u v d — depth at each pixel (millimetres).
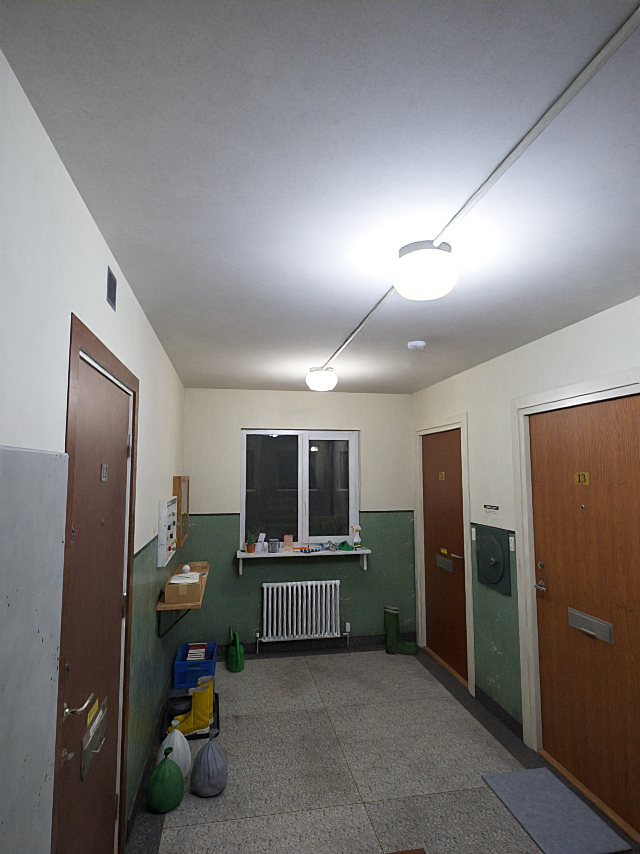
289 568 4632
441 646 4290
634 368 2214
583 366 2558
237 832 2258
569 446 2706
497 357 3390
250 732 3126
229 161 1254
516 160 1252
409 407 5002
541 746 2900
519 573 3068
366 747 2954
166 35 892
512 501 3184
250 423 4691
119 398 2017
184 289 2131
